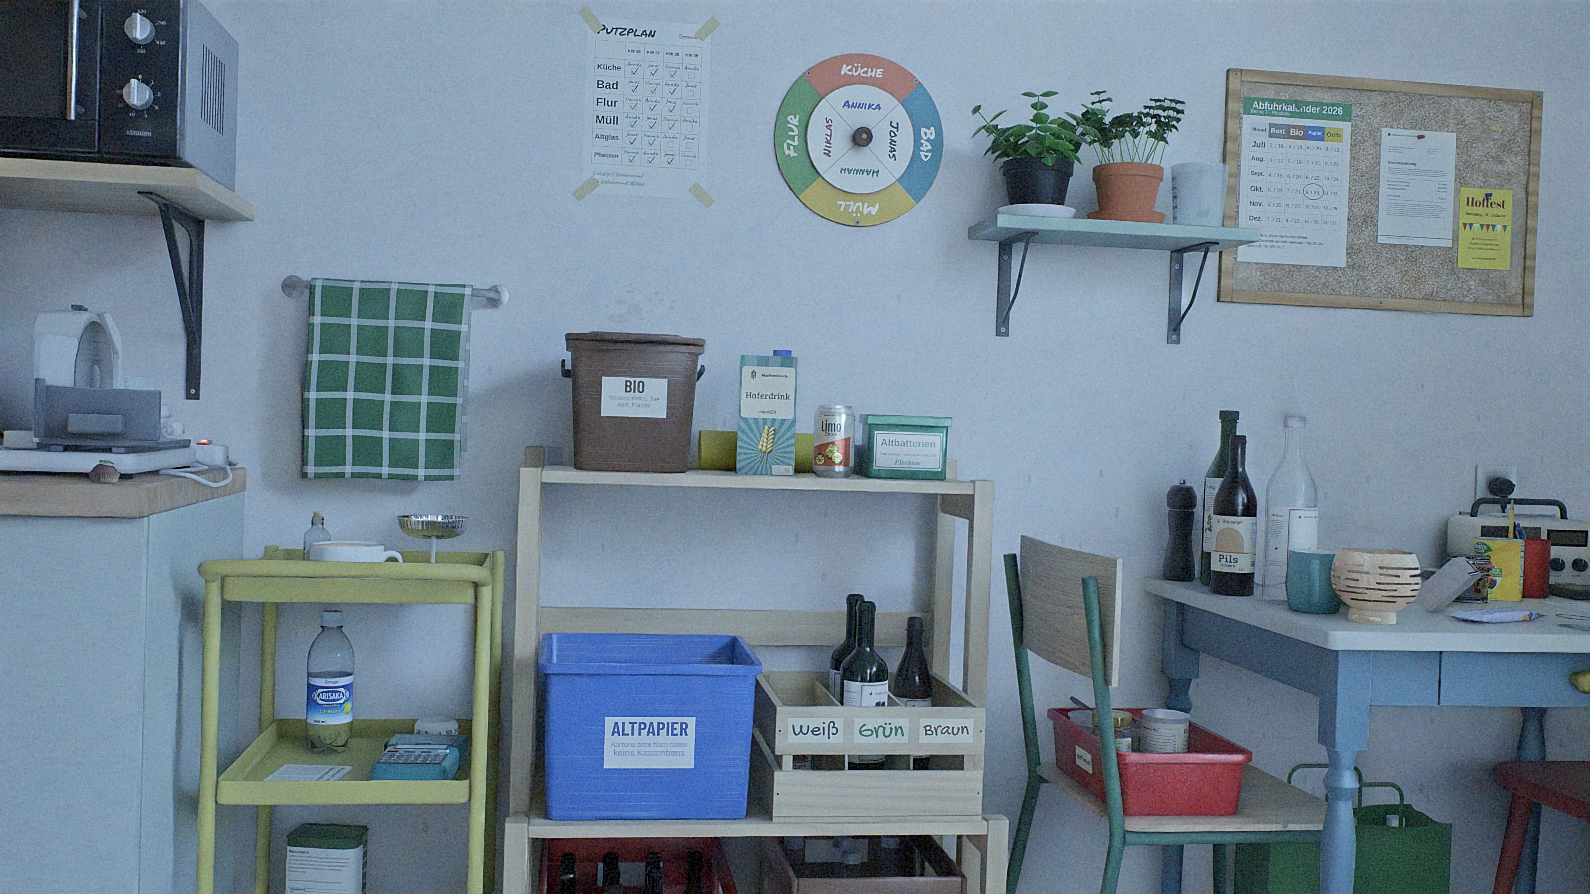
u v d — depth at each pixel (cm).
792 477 226.1
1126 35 259.8
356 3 240.0
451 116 242.7
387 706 243.6
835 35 252.0
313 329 233.1
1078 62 258.6
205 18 213.4
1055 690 260.9
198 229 236.8
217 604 197.9
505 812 246.9
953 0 254.9
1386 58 267.3
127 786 183.0
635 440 225.3
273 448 239.8
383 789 201.3
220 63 223.0
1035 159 241.0
